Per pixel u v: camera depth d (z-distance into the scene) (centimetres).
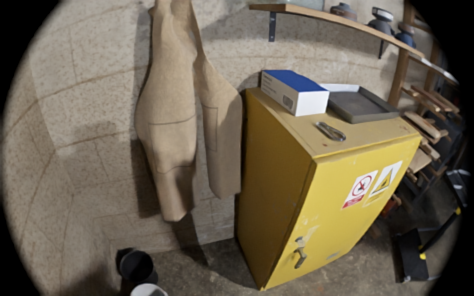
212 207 113.0
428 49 88.6
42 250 40.2
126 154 77.9
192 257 126.0
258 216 89.1
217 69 69.4
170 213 83.1
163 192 77.3
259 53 69.8
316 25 67.1
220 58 67.2
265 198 77.9
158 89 57.8
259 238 92.8
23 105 39.7
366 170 54.4
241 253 129.8
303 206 53.3
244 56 69.1
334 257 107.2
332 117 61.7
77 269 58.4
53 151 61.6
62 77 50.0
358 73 87.2
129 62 57.7
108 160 76.4
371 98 79.4
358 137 53.4
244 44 66.2
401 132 58.7
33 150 46.7
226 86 69.6
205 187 102.2
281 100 65.1
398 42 53.3
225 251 130.7
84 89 56.5
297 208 56.1
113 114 66.4
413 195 164.1
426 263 95.0
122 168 81.0
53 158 61.1
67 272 50.3
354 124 59.4
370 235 134.9
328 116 62.1
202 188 101.6
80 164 72.4
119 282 96.5
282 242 69.3
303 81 64.0
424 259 97.5
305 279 113.6
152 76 56.6
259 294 107.3
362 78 89.8
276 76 66.0
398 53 85.1
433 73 97.1
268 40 67.2
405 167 68.0
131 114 69.0
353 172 52.1
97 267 77.2
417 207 151.1
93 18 43.1
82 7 38.6
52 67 45.9
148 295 95.8
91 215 89.7
